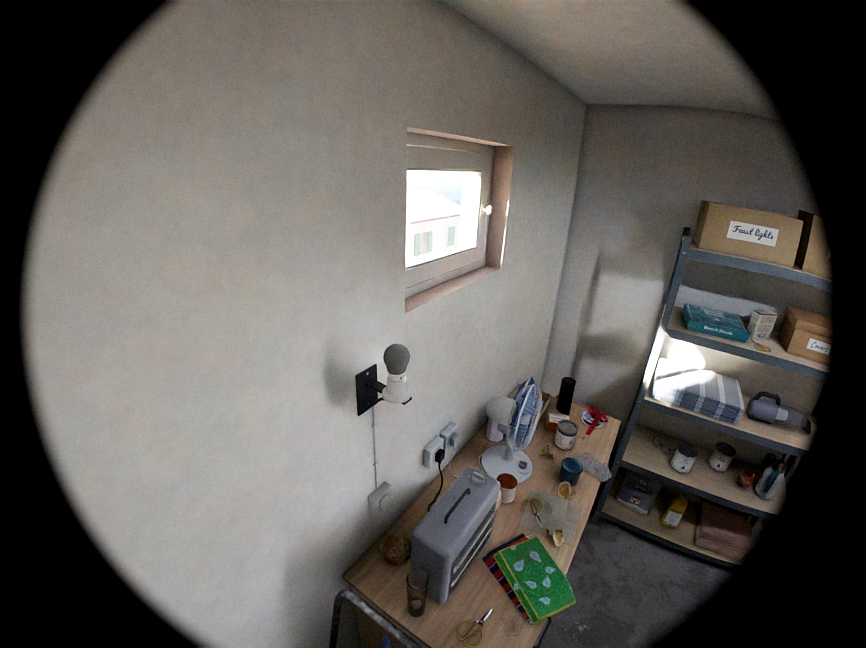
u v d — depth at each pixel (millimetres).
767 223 1251
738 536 1690
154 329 457
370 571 1014
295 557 812
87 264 372
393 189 780
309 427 752
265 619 768
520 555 1049
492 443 1559
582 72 1232
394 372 767
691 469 1787
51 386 358
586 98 1669
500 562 1033
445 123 869
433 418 1231
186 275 477
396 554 1024
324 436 798
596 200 1944
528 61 1149
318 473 811
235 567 663
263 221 554
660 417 2063
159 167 413
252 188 525
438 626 871
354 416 869
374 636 1097
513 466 1394
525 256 1577
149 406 472
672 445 1972
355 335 799
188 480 545
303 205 607
